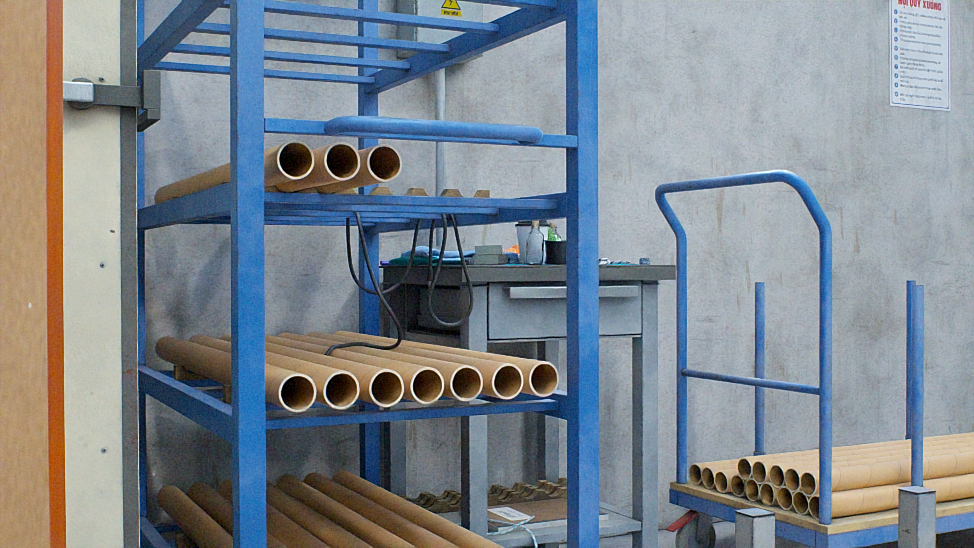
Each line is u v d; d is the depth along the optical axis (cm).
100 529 130.4
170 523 244.5
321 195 168.6
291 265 280.4
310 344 221.9
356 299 288.2
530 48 311.0
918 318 259.4
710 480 292.8
